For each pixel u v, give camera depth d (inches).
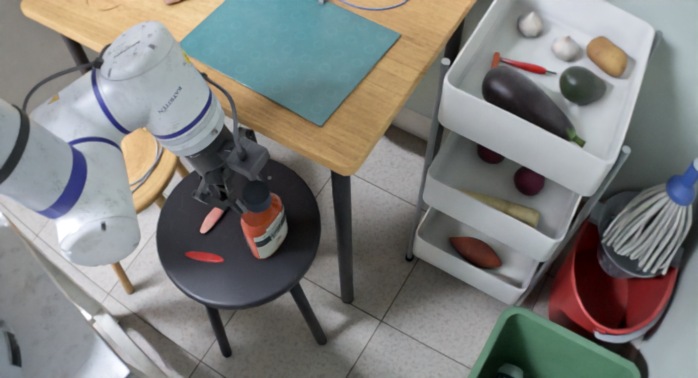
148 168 44.93
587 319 46.02
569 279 49.41
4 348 29.67
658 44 39.31
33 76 54.77
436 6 37.41
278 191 43.77
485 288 52.97
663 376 40.50
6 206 63.50
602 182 34.01
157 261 60.09
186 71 27.25
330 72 34.34
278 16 36.80
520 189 45.86
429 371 54.23
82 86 26.18
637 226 43.33
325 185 64.41
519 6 42.82
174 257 41.18
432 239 56.61
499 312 56.99
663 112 44.17
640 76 34.53
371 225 61.97
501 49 40.53
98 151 25.16
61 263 59.87
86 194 23.24
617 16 38.16
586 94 36.43
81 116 25.87
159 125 27.90
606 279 58.17
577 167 32.84
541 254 42.80
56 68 57.25
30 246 39.09
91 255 24.55
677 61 39.31
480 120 34.62
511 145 34.82
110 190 24.34
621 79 39.32
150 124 27.96
